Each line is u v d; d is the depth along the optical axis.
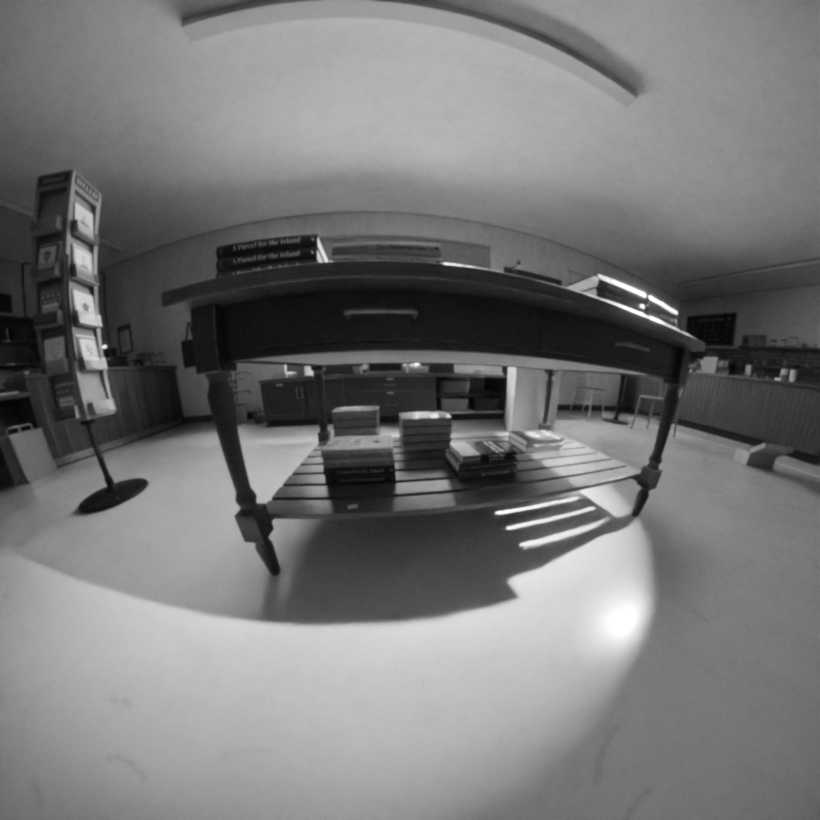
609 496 0.890
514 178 1.540
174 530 0.609
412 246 0.377
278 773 0.135
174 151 0.729
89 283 0.460
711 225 1.133
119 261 1.609
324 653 0.345
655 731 0.136
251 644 0.329
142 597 0.335
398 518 0.834
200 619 0.345
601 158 1.030
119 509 0.632
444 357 0.721
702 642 0.229
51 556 0.286
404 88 0.730
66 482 0.707
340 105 0.816
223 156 0.973
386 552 0.659
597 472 0.742
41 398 0.702
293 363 0.747
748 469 0.921
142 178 0.791
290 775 0.136
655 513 0.710
